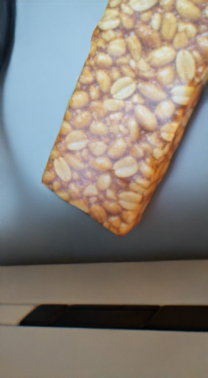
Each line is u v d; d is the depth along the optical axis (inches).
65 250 13.12
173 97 10.39
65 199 12.07
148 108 10.67
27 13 12.02
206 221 11.35
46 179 12.16
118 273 11.55
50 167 12.03
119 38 10.59
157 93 10.50
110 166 11.35
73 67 11.84
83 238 12.81
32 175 13.02
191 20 9.89
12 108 12.80
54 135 12.47
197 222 11.44
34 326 10.71
